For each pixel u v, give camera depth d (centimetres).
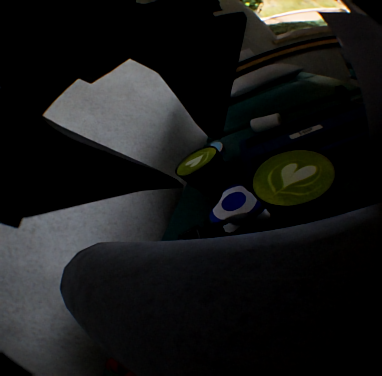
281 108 43.9
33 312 12.1
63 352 9.2
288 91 52.0
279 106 45.8
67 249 24.3
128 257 9.6
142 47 5.2
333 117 21.2
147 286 6.0
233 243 7.4
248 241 7.0
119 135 41.9
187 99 7.8
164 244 10.6
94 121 36.3
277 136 28.2
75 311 7.3
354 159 16.6
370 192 10.2
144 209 42.1
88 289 7.6
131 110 47.6
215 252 6.9
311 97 37.7
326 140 19.0
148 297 5.3
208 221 27.8
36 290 15.6
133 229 37.7
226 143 47.1
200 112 8.3
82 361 10.1
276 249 5.2
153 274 6.7
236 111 67.3
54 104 27.4
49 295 17.0
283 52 27.7
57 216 25.0
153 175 6.0
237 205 19.9
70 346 11.9
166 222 46.5
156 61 6.0
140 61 6.4
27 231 19.3
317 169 11.6
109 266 9.1
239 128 52.4
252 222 20.2
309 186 11.1
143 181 5.7
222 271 5.3
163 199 48.3
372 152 7.3
